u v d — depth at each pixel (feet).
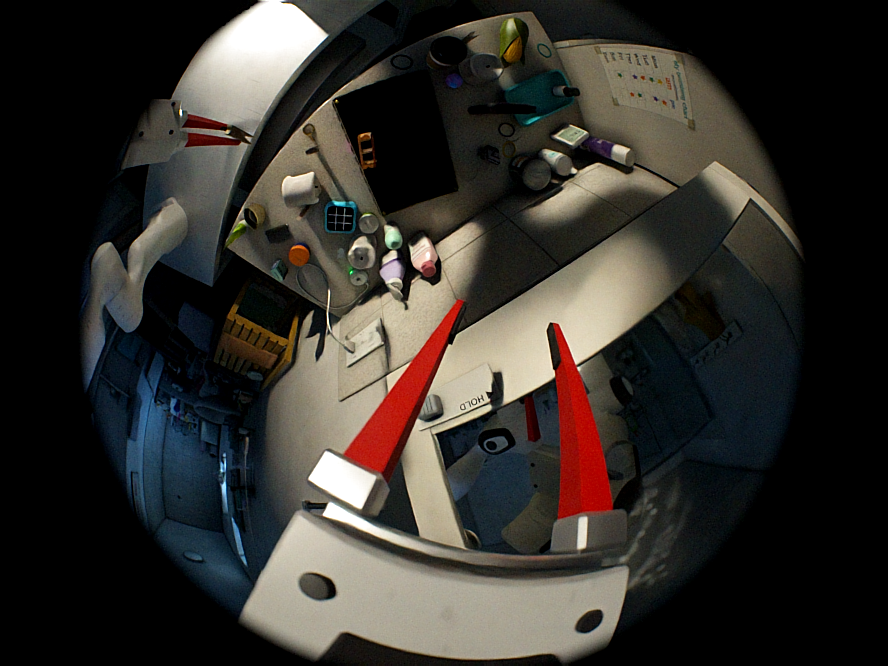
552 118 1.174
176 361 2.155
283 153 0.963
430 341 0.288
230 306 4.297
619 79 0.479
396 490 1.068
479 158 1.422
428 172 1.357
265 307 2.822
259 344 2.422
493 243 1.528
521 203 1.564
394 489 1.078
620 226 0.999
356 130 0.987
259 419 2.942
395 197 1.444
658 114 0.462
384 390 1.500
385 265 1.744
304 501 0.735
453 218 1.804
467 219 1.831
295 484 1.597
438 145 1.213
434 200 1.633
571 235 1.181
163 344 1.778
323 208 1.405
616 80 0.508
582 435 0.177
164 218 0.677
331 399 1.820
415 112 0.991
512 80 0.906
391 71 0.760
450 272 1.637
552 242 1.242
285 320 3.563
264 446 2.405
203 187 0.910
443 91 0.953
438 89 0.936
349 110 0.863
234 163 0.954
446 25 1.268
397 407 0.196
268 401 2.910
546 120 1.191
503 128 1.240
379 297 2.039
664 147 0.633
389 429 0.175
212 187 0.973
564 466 0.174
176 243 0.975
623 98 0.607
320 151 1.070
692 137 0.344
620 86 0.530
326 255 1.720
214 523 3.161
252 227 1.190
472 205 1.745
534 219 1.411
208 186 0.939
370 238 1.688
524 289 1.221
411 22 1.136
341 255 1.769
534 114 1.137
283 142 1.971
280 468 1.886
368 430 0.170
